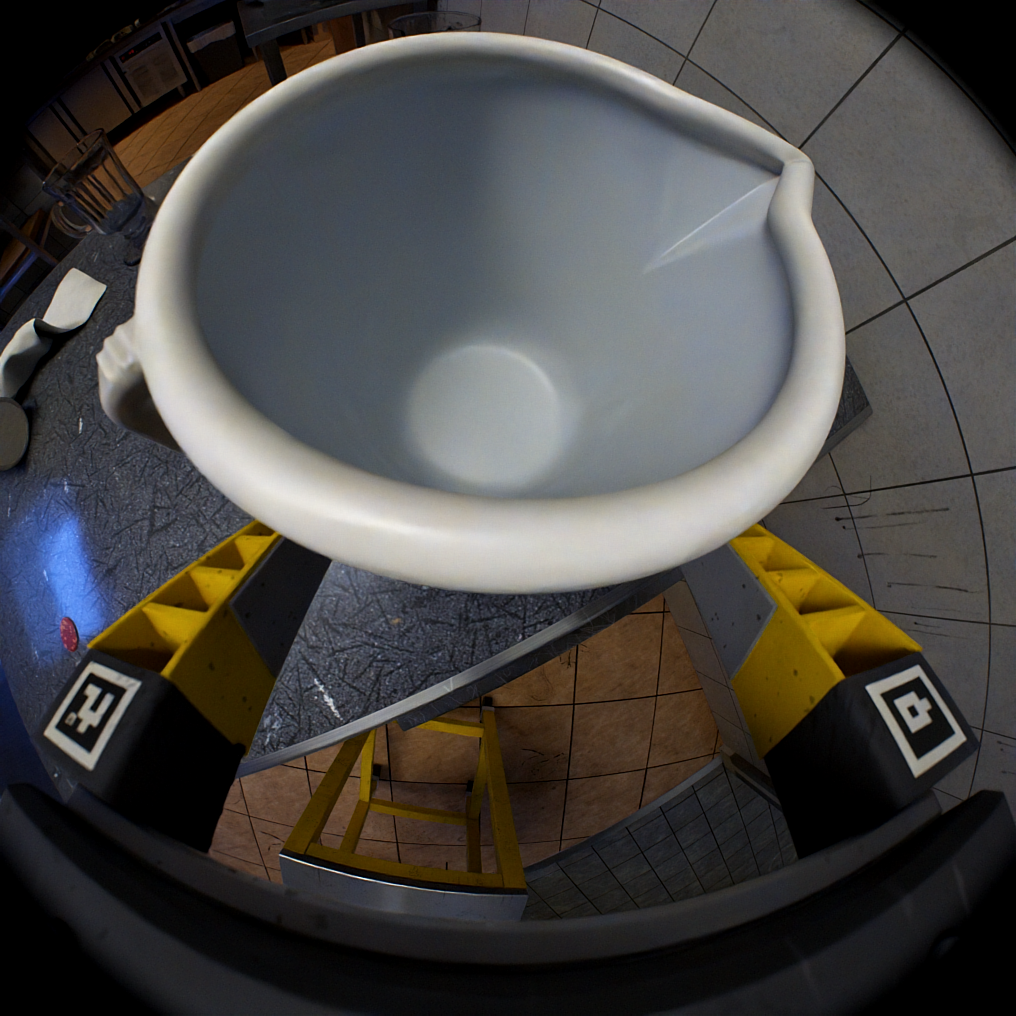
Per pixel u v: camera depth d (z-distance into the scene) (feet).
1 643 0.543
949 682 0.897
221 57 3.263
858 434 1.161
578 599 0.823
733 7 0.408
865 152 0.515
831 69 0.376
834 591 0.193
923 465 0.901
